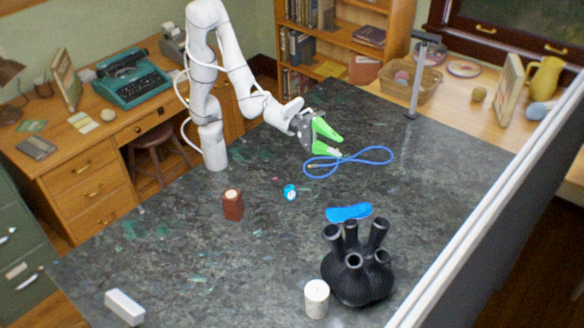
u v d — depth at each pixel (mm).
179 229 1643
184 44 2630
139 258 1554
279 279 1476
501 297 2328
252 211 1697
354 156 1895
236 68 1387
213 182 1817
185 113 2926
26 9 2337
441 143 1953
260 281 1473
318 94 2256
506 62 2127
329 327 1349
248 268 1511
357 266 1241
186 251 1570
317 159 1901
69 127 2245
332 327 1349
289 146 1968
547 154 689
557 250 2531
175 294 1447
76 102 2361
